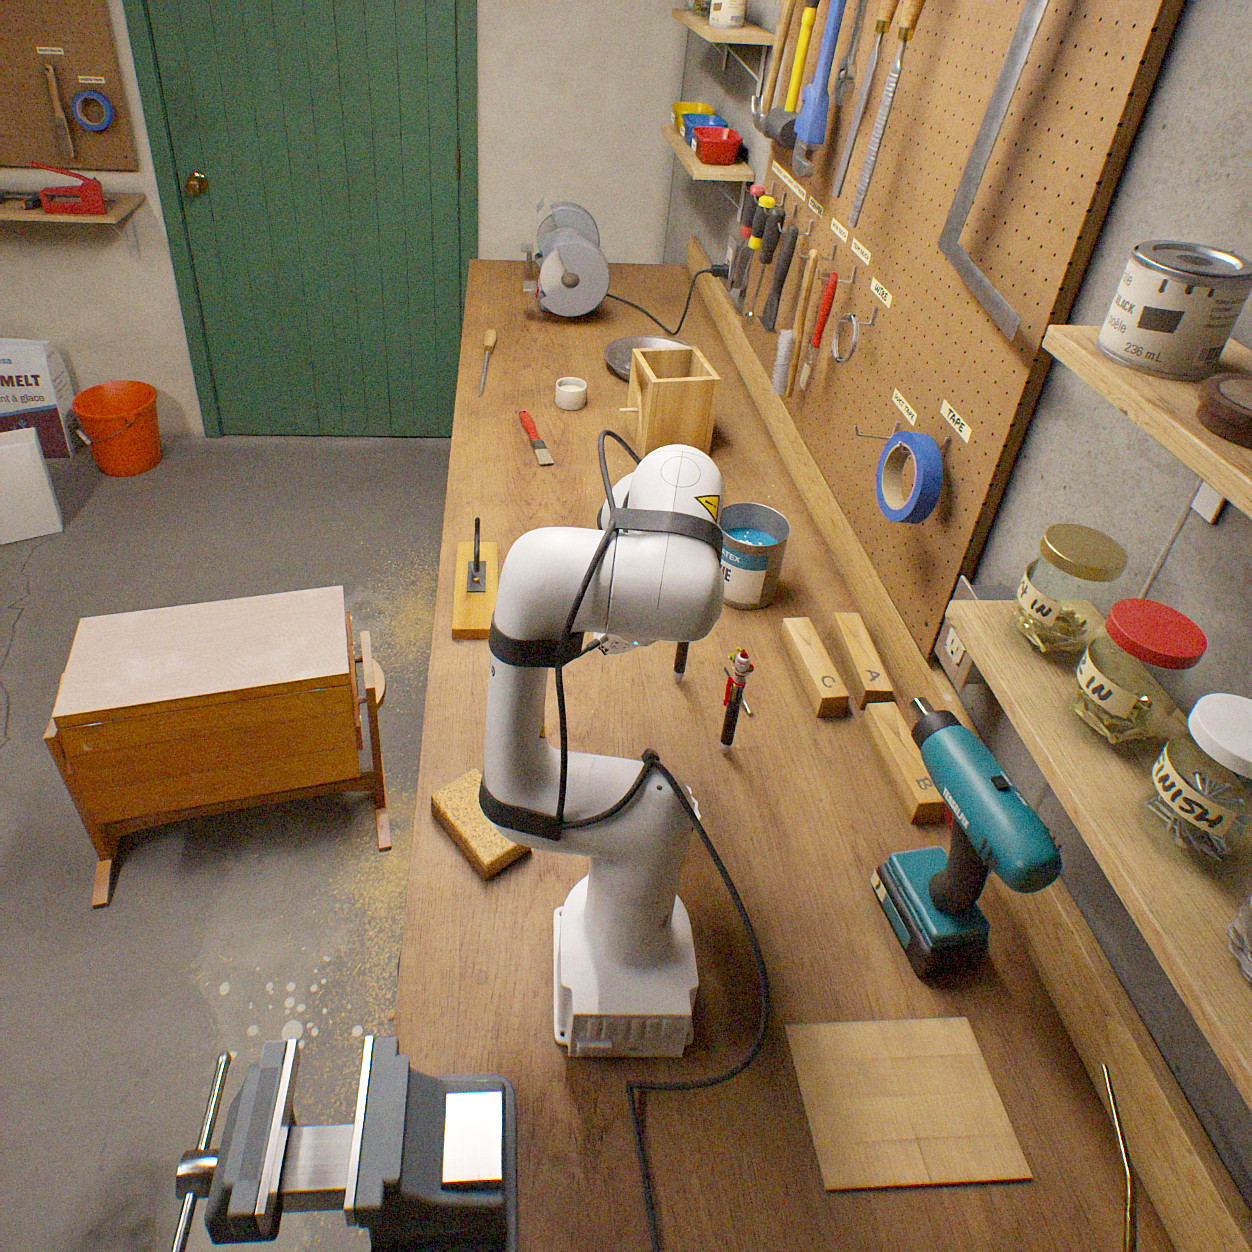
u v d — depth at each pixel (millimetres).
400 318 3178
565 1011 806
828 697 1145
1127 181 806
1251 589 669
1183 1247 701
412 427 3415
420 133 2850
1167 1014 748
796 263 1630
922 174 1145
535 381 1942
